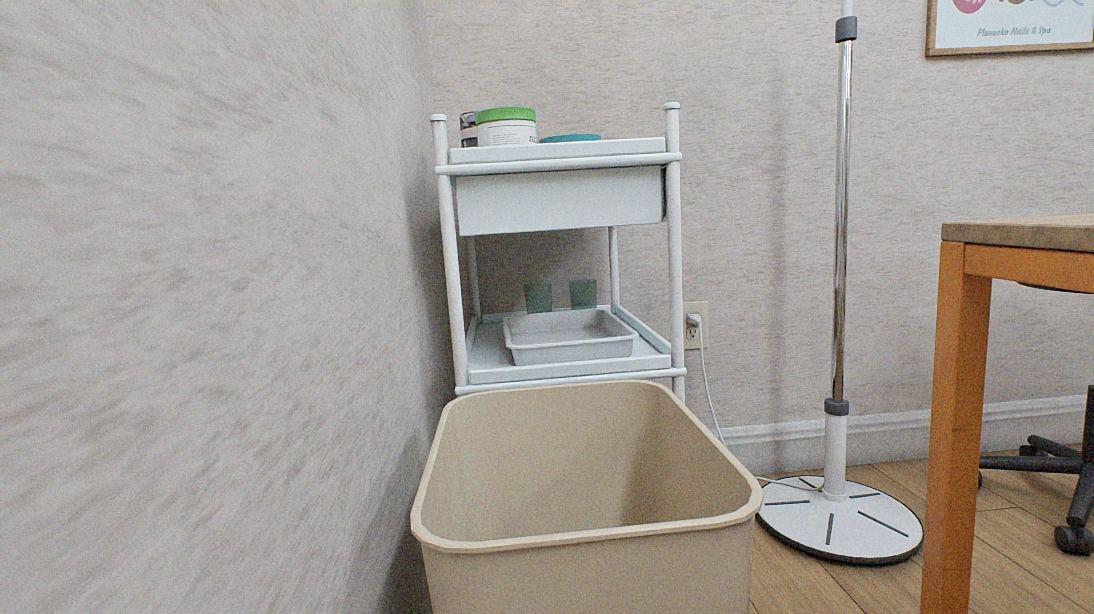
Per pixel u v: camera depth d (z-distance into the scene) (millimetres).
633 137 1286
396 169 728
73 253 174
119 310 193
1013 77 1336
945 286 452
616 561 387
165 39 232
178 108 238
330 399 403
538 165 750
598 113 1271
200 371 239
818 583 1018
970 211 1382
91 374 178
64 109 175
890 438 1450
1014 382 1470
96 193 186
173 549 212
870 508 1180
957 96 1333
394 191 703
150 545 199
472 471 693
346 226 477
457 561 380
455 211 1280
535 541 373
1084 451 1180
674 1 1245
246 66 306
